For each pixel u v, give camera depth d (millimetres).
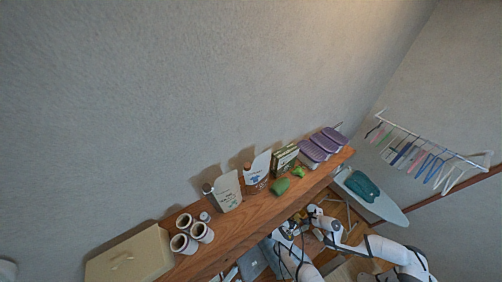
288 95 492
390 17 556
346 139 707
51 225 287
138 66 223
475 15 674
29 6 138
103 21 174
